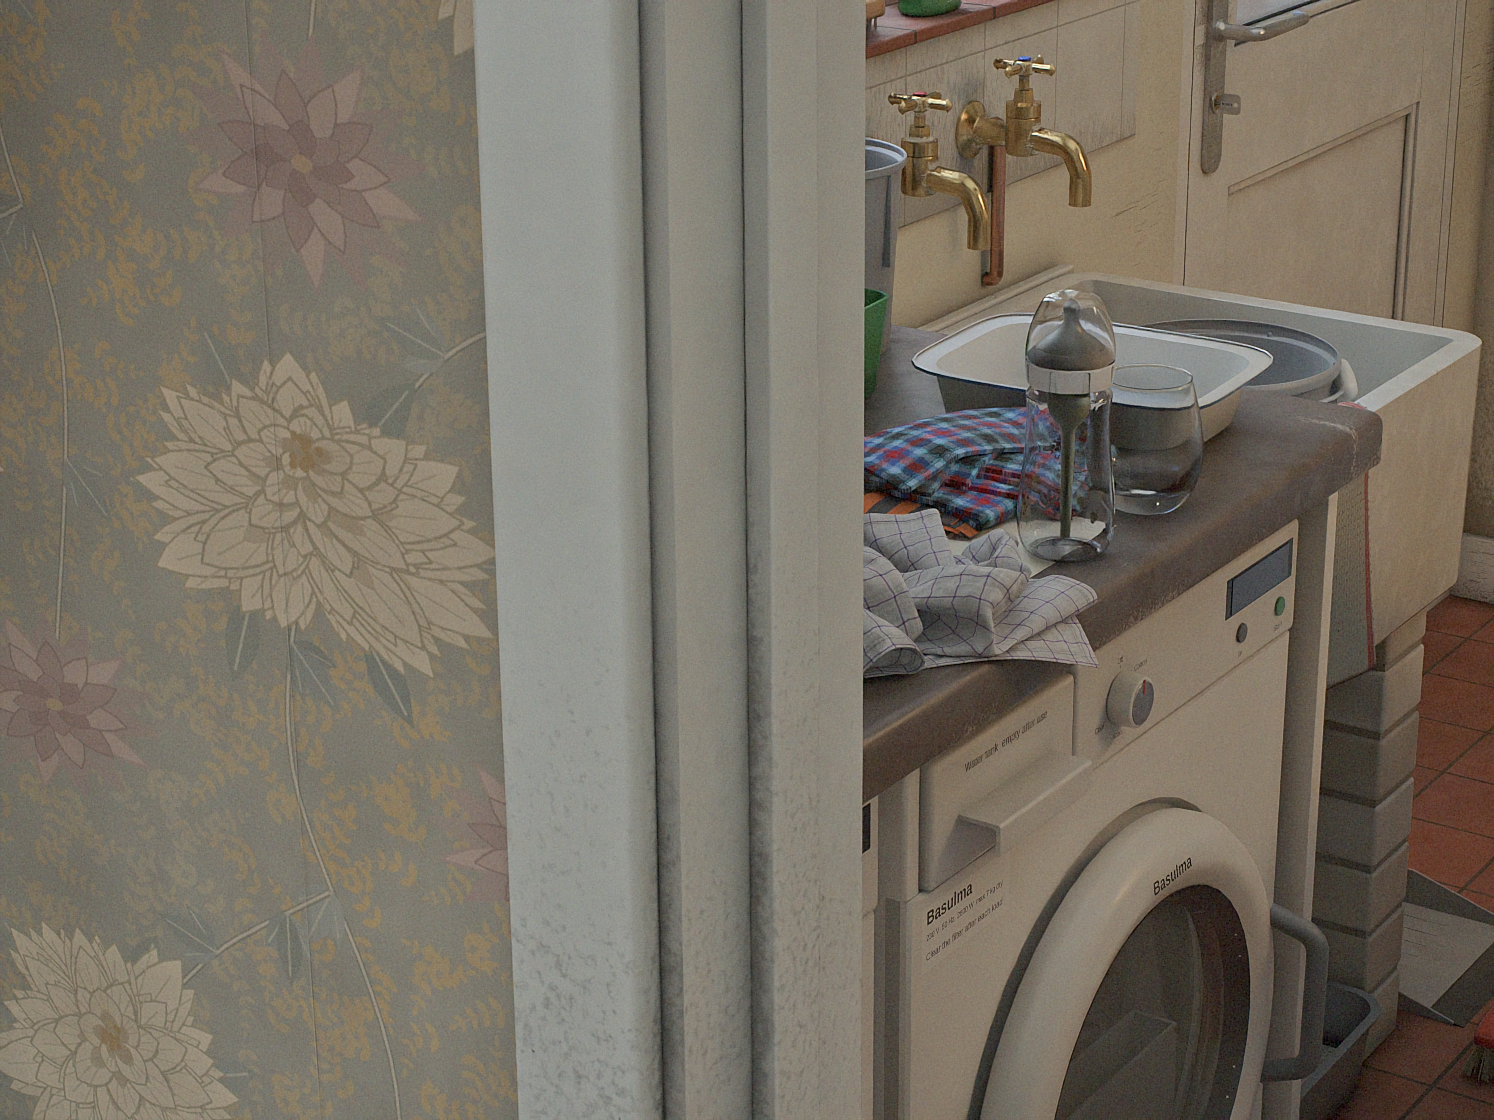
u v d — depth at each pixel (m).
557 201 1.004
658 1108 1.118
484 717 1.117
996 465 2.244
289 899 1.211
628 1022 1.100
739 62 1.016
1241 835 2.522
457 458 1.086
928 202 3.064
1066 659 2.008
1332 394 3.018
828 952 1.184
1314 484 2.363
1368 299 4.122
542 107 0.996
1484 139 4.322
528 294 1.023
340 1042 1.219
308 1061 1.234
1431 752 4.034
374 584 1.129
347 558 1.134
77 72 1.140
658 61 0.983
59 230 1.172
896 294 3.058
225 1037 1.260
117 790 1.253
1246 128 3.666
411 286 1.074
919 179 2.901
